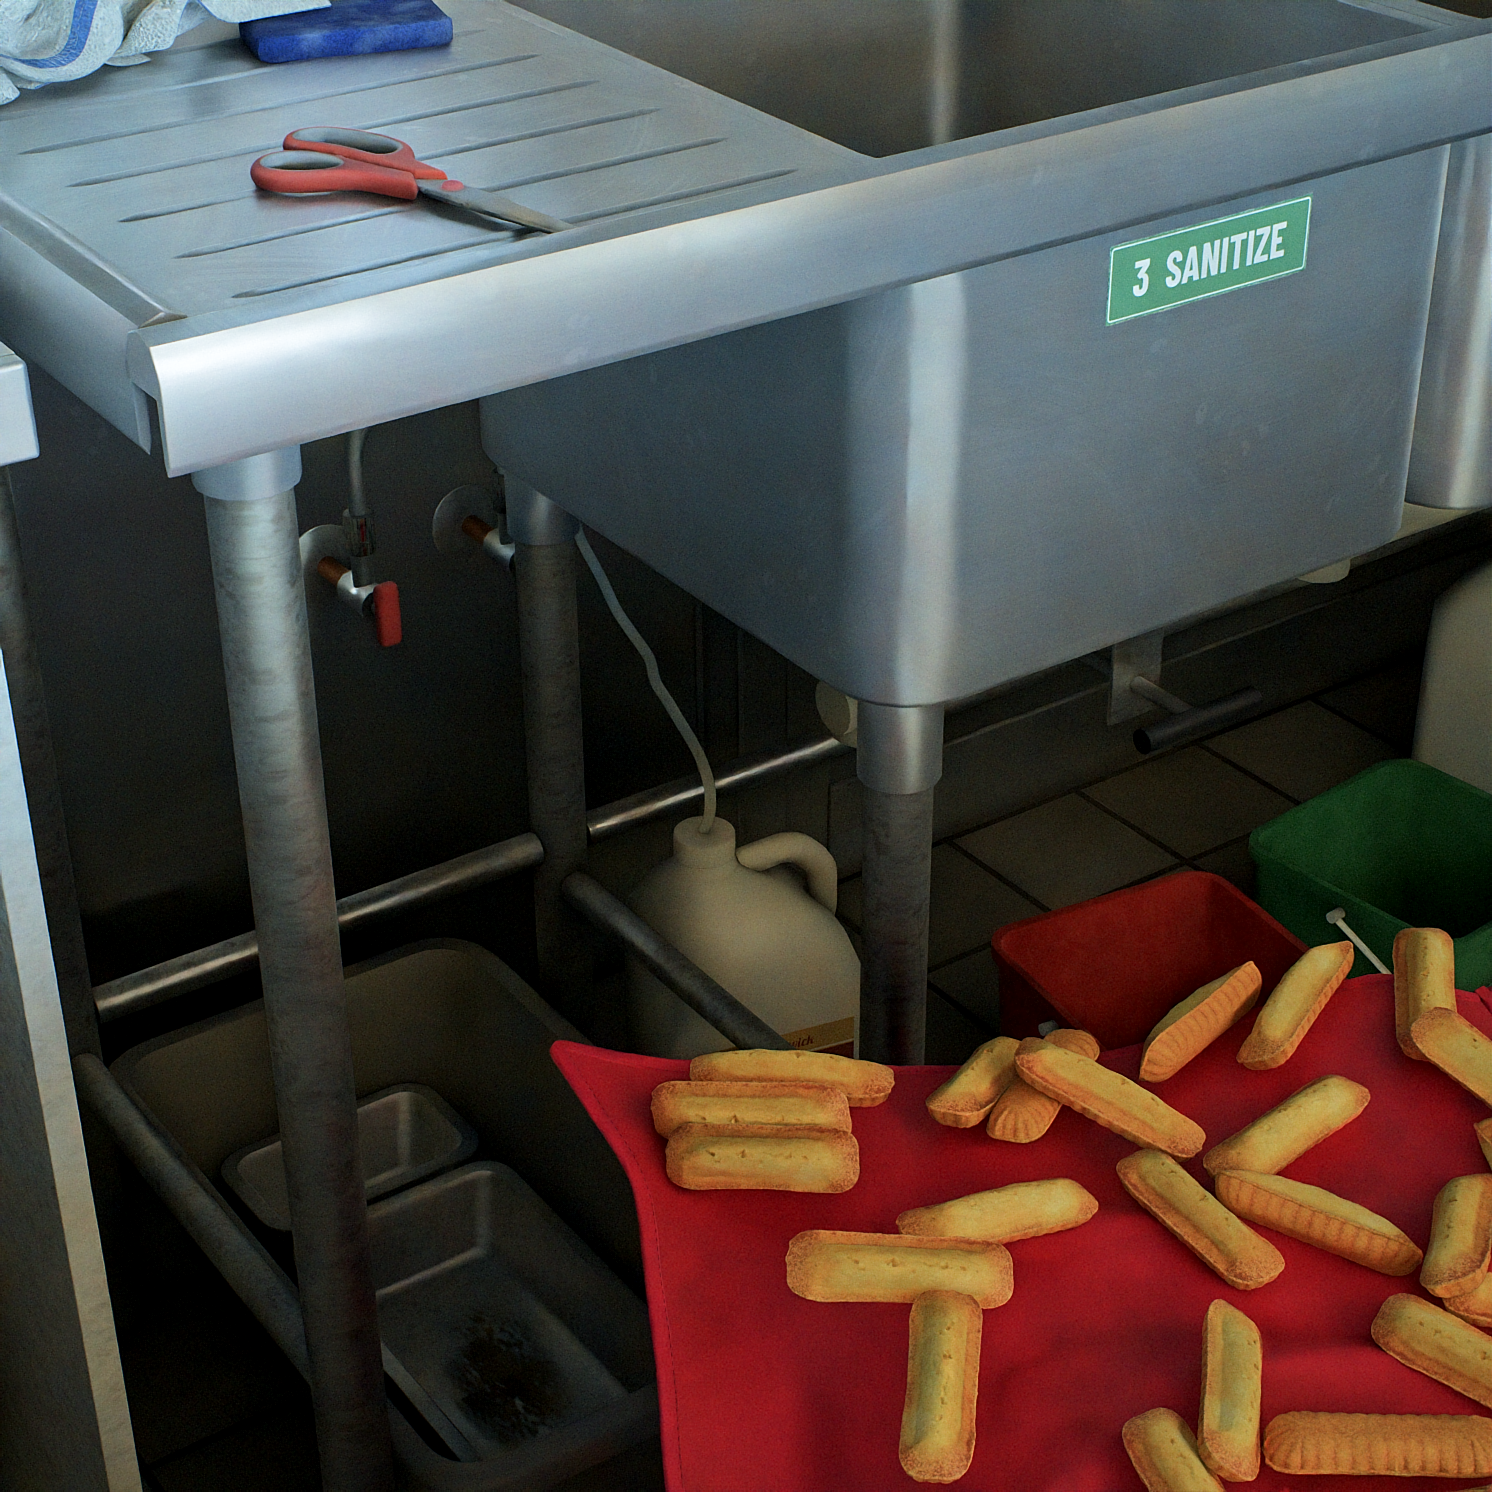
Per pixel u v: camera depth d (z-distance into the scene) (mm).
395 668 2053
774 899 1968
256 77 1489
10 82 1450
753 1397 1301
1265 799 2553
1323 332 1568
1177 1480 1165
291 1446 1832
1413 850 2278
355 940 2144
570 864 1977
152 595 1903
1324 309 1560
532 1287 1948
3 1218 1482
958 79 1928
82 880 1970
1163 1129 1360
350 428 1163
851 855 2431
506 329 1185
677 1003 1956
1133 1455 1184
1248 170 1413
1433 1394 1230
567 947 2013
